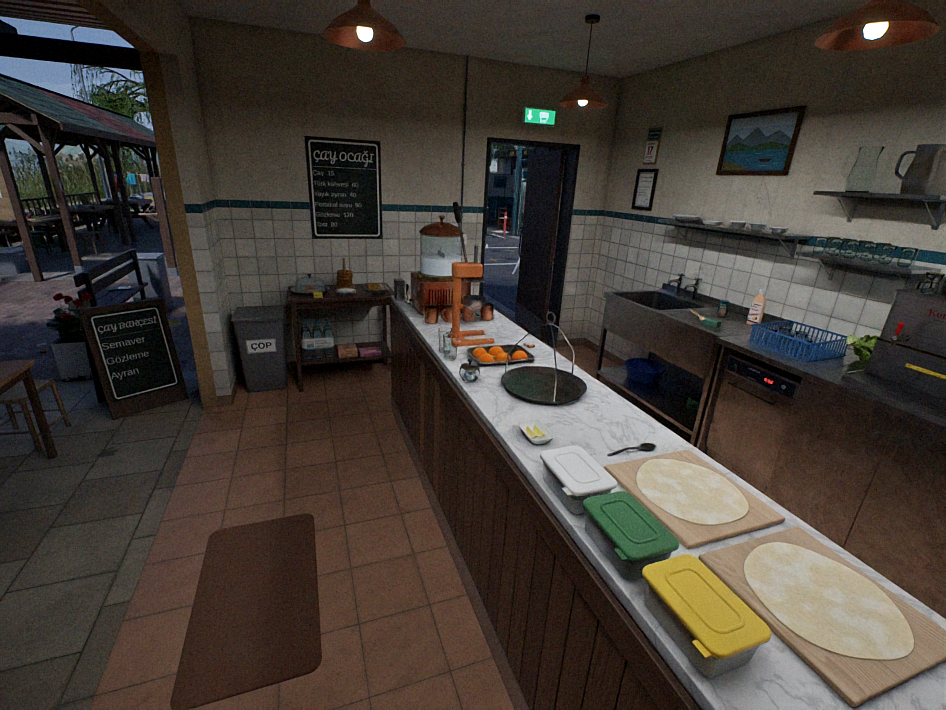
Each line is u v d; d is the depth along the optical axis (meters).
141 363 3.380
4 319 5.212
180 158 2.911
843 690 0.784
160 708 1.549
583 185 4.580
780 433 2.528
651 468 1.373
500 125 4.100
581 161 4.483
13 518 2.337
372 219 4.004
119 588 1.980
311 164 3.696
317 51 3.451
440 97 3.852
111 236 11.477
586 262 4.907
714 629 0.801
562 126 4.296
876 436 2.046
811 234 2.835
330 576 2.088
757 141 3.106
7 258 7.162
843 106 2.615
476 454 1.767
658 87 3.905
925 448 1.885
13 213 6.546
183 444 3.028
